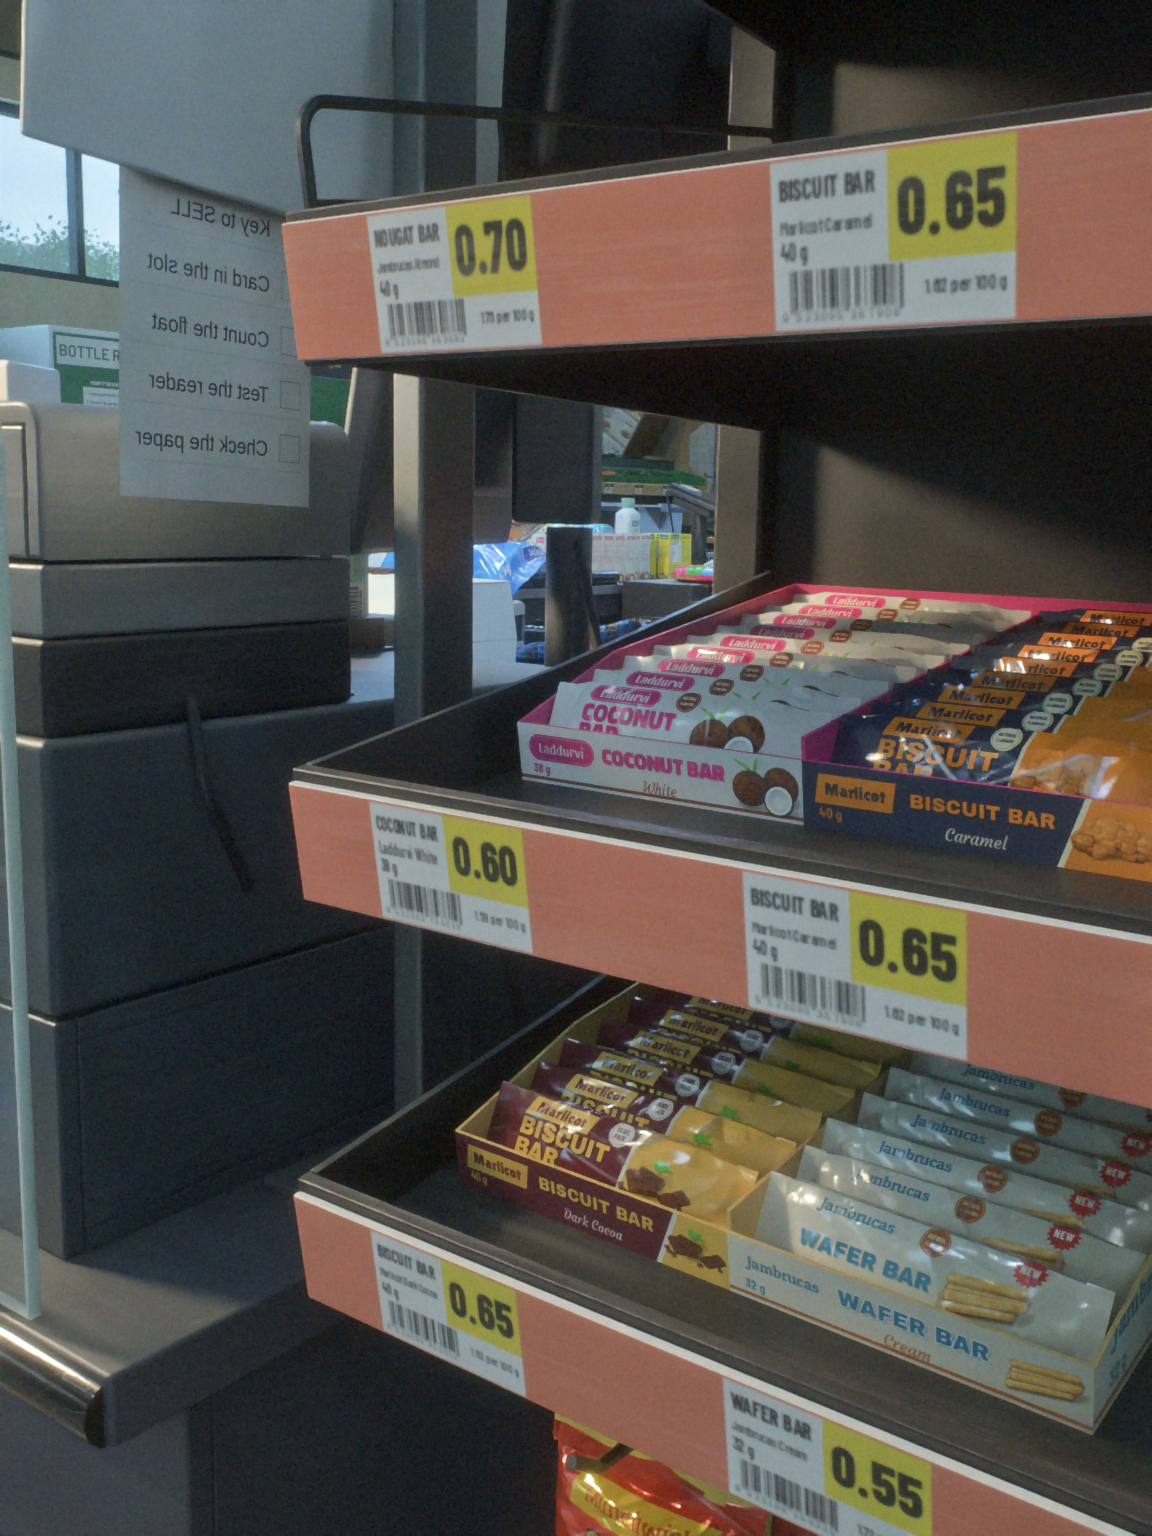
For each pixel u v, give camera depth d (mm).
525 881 498
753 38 779
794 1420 457
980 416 747
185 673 763
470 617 774
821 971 436
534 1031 692
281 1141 847
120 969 747
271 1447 770
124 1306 702
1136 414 702
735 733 582
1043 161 368
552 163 857
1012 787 508
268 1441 768
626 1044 675
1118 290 366
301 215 523
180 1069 784
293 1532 790
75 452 698
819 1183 576
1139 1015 381
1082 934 385
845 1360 516
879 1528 449
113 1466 765
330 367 9112
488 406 1040
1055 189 368
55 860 710
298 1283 730
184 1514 733
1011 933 397
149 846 752
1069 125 362
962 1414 488
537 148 854
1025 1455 469
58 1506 801
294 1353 775
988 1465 423
